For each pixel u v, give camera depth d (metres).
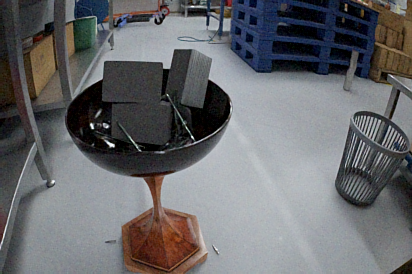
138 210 0.740
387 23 1.983
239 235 0.689
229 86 1.527
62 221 0.664
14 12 0.424
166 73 0.502
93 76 1.605
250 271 0.593
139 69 0.377
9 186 0.491
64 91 0.856
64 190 0.769
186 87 0.416
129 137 0.389
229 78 1.637
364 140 0.655
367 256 0.598
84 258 0.576
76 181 0.811
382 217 0.722
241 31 1.911
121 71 0.373
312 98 1.481
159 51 2.096
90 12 2.153
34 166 0.845
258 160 0.968
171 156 0.303
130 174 0.322
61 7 0.666
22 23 1.251
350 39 2.017
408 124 1.349
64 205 0.717
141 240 0.578
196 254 0.591
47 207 0.696
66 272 0.523
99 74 1.634
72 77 1.075
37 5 1.442
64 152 0.934
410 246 0.592
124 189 0.805
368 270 0.554
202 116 0.472
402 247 0.596
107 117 0.460
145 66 0.378
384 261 0.567
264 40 1.636
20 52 0.508
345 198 0.801
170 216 0.659
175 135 0.428
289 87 1.590
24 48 0.820
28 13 1.312
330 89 1.643
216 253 0.637
